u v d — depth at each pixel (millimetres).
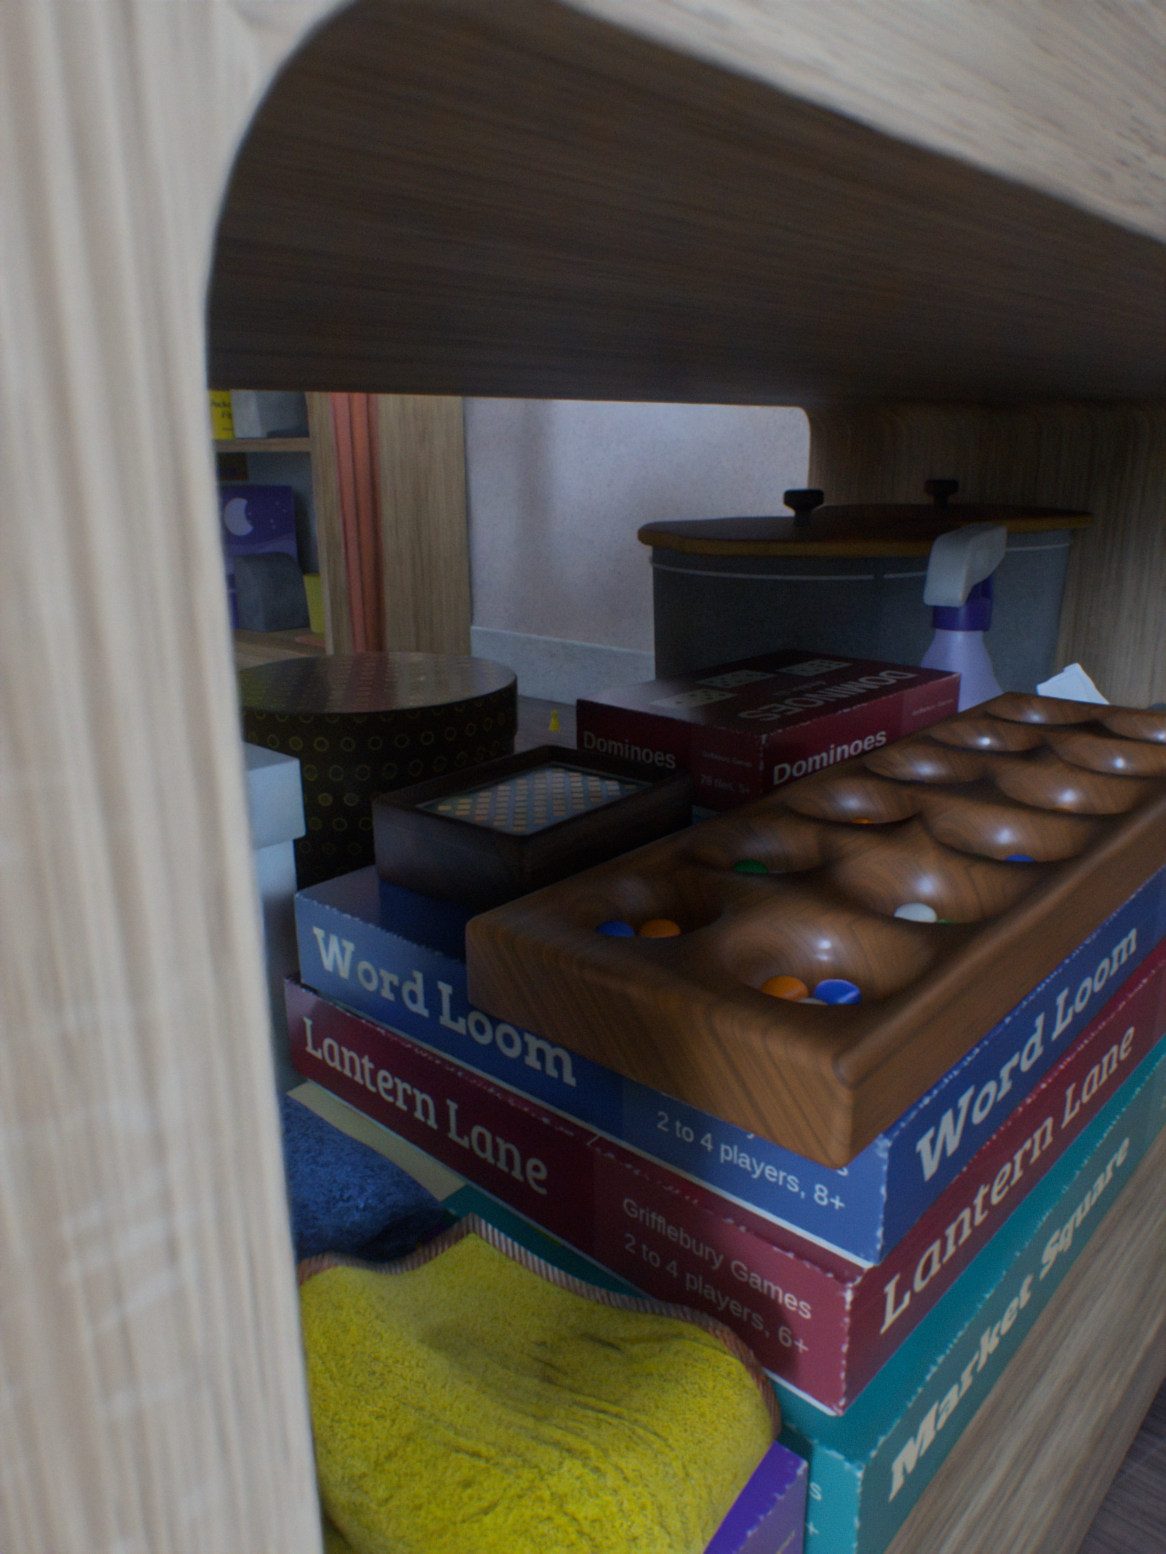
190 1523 90
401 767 556
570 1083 353
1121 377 654
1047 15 152
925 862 380
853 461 1212
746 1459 262
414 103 116
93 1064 76
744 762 489
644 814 445
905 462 1174
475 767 478
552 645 1645
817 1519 311
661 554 813
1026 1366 398
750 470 1374
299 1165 372
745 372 580
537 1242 381
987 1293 357
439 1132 409
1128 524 1044
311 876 572
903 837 402
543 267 225
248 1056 86
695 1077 287
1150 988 464
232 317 310
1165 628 1042
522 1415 248
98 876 74
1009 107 149
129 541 71
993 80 144
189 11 68
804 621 755
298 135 127
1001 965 321
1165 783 463
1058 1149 409
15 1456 77
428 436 1625
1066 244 203
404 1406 244
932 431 1147
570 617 1628
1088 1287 434
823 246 203
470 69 105
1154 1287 434
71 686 70
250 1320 91
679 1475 245
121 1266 81
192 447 73
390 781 559
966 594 675
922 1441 332
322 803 559
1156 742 525
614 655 1569
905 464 1174
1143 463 1024
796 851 415
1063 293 272
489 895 407
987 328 357
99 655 71
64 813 71
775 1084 270
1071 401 1033
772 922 332
